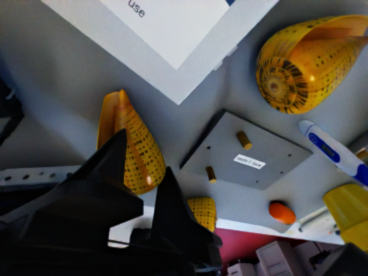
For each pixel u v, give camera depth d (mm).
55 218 53
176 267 82
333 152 151
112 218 62
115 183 67
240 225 382
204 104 158
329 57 95
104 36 75
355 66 154
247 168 224
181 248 129
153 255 97
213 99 156
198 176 232
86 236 59
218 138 180
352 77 162
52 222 51
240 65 139
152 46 80
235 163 213
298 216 392
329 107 183
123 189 64
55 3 66
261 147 200
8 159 168
